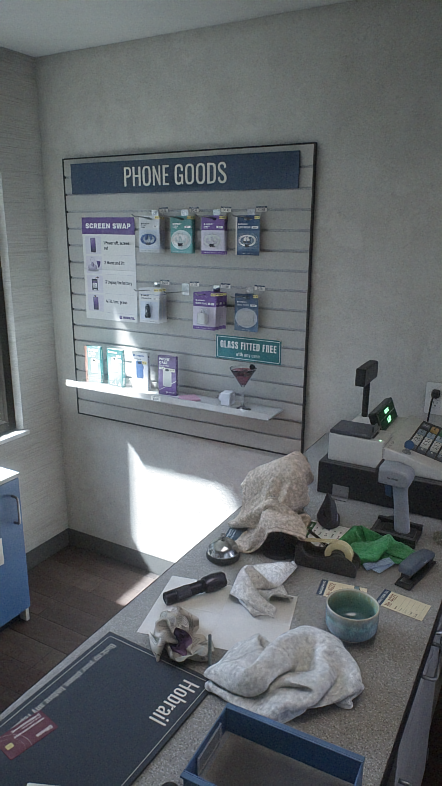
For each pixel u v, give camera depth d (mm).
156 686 1064
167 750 938
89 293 2799
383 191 2068
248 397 2506
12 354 2822
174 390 2604
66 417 3096
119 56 2455
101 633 1206
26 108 2663
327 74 2070
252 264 2356
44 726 977
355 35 1997
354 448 1780
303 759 910
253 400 2497
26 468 2958
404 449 1742
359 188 2105
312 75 2095
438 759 1989
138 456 2912
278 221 2261
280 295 2327
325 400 2357
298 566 1446
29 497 3002
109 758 920
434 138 1952
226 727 969
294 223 2232
